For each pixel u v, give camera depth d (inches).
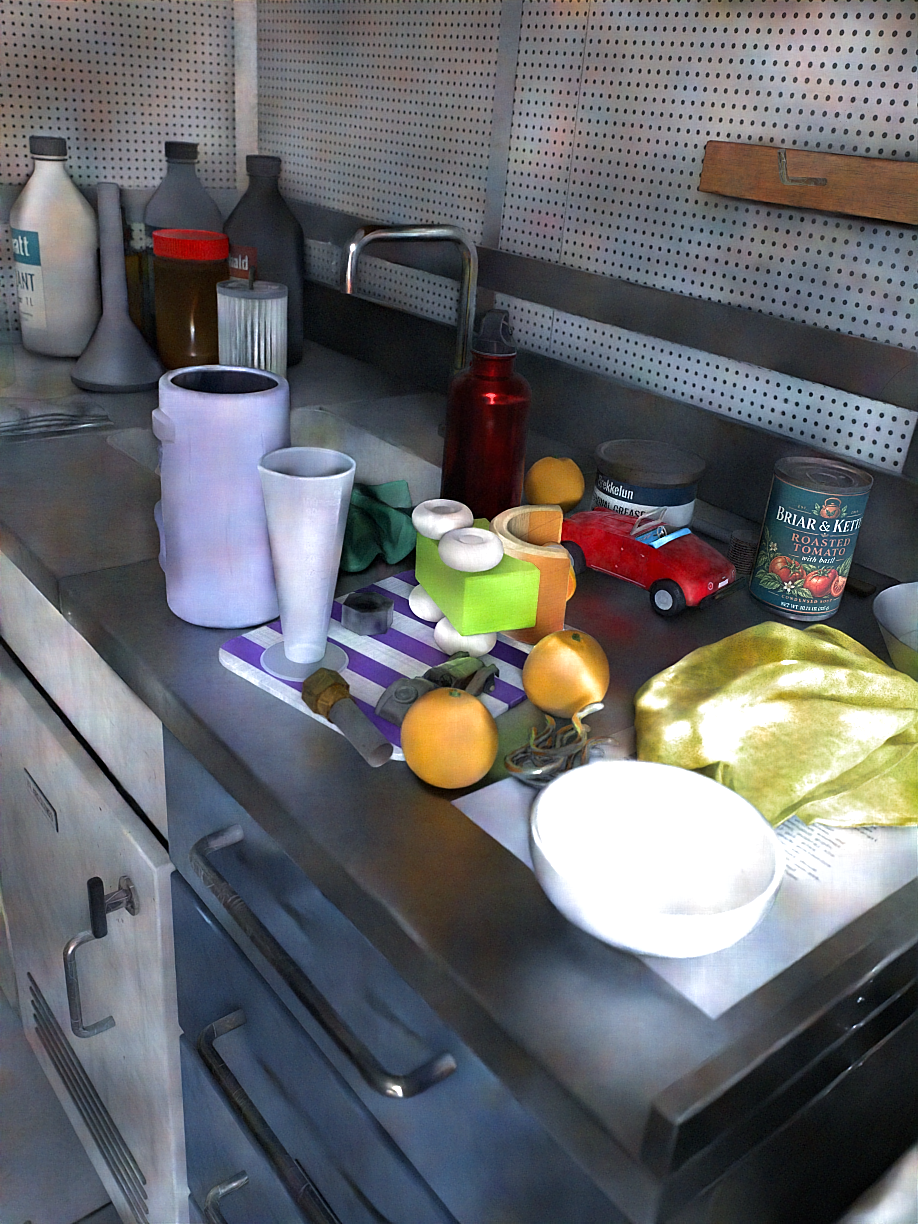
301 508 22.36
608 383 40.49
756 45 33.25
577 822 19.63
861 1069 17.56
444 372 48.15
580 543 30.62
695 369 37.92
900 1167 12.57
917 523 32.00
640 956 17.43
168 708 23.97
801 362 34.36
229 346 45.61
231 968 26.89
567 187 40.74
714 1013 16.45
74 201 46.97
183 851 27.74
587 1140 14.83
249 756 21.65
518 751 21.59
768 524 29.48
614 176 38.81
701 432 37.57
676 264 37.53
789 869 19.77
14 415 38.76
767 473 35.79
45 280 47.37
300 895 22.53
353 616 26.34
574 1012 16.25
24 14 48.81
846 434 33.86
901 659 26.34
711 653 25.98
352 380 49.72
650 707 23.61
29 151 51.21
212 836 23.85
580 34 38.55
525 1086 15.78
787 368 34.81
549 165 41.17
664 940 16.32
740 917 16.42
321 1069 23.78
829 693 23.89
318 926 22.17
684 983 16.97
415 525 26.36
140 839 31.22
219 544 25.29
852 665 25.09
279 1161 23.30
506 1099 17.81
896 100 30.27
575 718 21.96
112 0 50.87
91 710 33.95
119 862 32.59
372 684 24.36
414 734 20.42
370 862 19.00
